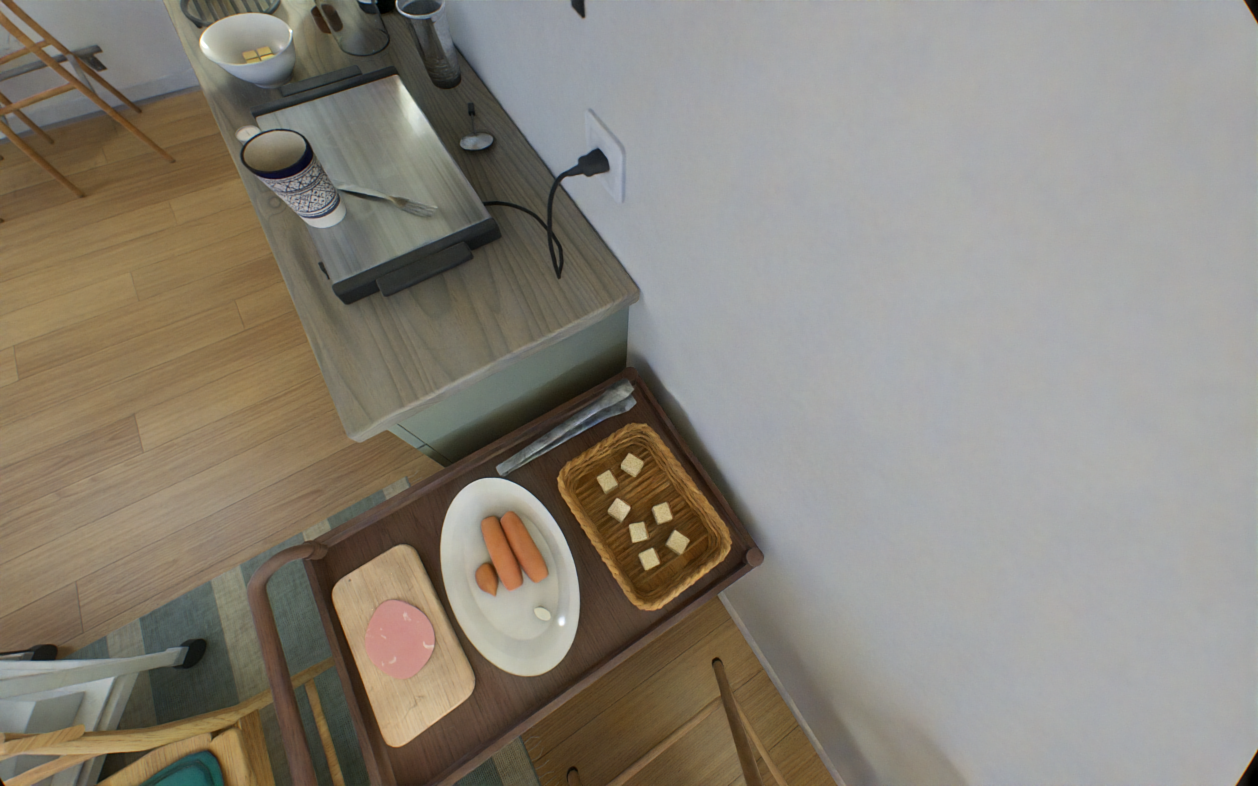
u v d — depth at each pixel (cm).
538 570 70.7
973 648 41.6
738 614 129.6
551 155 76.0
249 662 128.1
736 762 122.0
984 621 38.4
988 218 22.9
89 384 159.9
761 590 95.4
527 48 62.8
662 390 87.1
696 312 57.7
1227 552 21.5
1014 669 38.2
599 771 120.5
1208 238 17.2
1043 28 18.2
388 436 155.2
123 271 178.6
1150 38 16.1
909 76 23.0
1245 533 20.6
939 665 48.1
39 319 169.3
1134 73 16.8
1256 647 22.3
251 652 129.0
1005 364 25.8
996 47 19.6
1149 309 19.5
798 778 121.0
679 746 123.0
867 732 80.2
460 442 86.9
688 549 75.4
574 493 78.4
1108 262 19.9
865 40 23.9
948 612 42.1
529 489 79.5
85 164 199.3
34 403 156.8
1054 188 20.2
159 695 124.9
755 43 29.9
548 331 66.9
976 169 22.4
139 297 174.2
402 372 63.7
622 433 77.6
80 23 190.3
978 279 24.8
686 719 125.4
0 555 138.1
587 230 74.6
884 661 59.5
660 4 35.9
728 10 30.6
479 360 64.7
